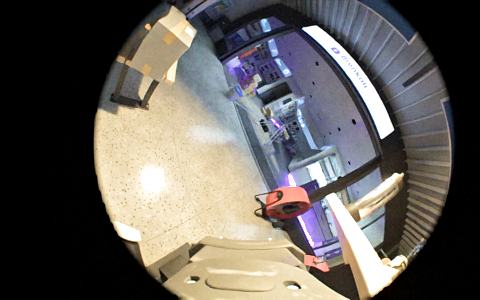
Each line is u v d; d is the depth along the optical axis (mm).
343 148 4272
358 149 2986
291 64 5511
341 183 1822
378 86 1684
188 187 701
